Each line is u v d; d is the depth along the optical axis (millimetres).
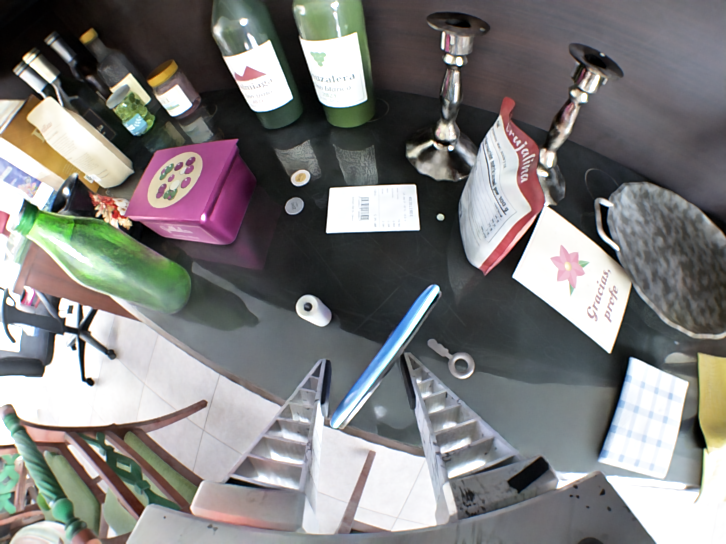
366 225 307
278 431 88
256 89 299
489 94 315
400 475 852
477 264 264
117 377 1126
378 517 799
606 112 233
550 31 185
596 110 241
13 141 229
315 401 98
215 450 957
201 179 268
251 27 216
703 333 180
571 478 193
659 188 249
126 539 240
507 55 243
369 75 288
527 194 152
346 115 332
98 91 367
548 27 182
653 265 233
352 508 553
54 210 231
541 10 168
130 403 1069
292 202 330
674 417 166
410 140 329
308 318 236
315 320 245
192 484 530
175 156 293
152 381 1093
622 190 259
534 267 266
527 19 186
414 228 298
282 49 274
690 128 168
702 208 237
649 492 576
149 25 293
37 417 1089
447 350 254
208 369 1078
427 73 324
